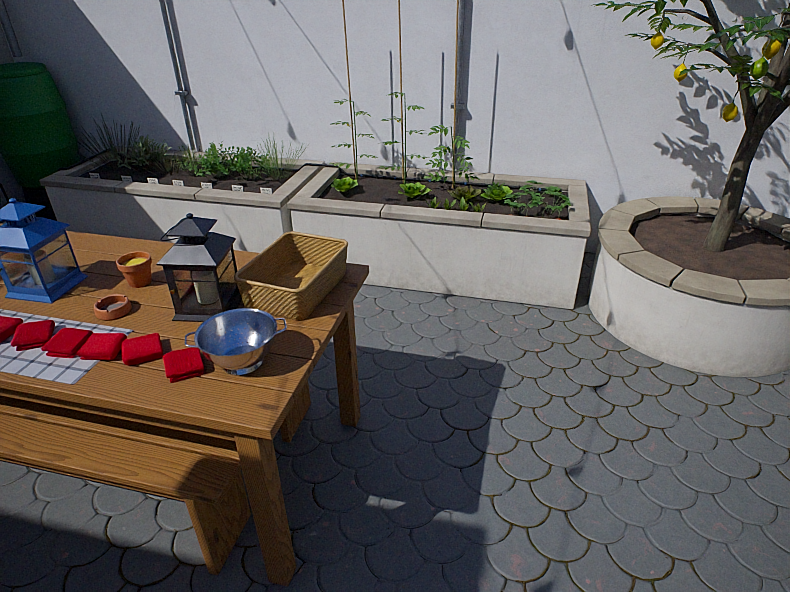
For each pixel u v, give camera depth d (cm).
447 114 343.2
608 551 187.2
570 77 315.3
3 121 365.9
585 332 292.0
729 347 252.7
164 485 157.4
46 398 158.4
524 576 179.5
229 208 330.8
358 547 188.9
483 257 306.3
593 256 363.0
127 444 170.7
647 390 253.5
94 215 359.8
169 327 170.6
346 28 331.2
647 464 217.6
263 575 180.9
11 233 174.6
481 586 176.9
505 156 348.1
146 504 204.6
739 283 247.3
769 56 215.4
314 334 166.6
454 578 179.2
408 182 356.7
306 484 211.4
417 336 290.8
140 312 177.9
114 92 392.4
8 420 180.0
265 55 351.9
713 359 258.0
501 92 328.7
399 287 330.6
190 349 155.3
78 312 178.3
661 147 322.9
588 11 296.4
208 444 170.3
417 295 325.0
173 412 139.4
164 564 184.5
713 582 177.1
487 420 239.6
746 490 206.6
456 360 273.8
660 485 209.0
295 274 196.2
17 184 414.0
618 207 318.5
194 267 163.5
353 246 323.4
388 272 326.9
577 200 315.2
